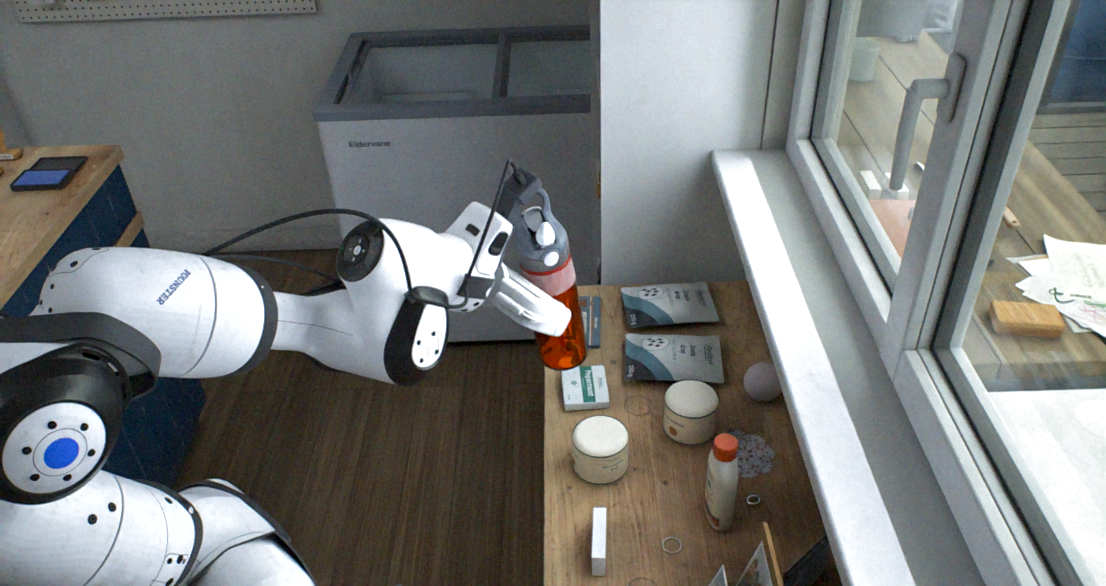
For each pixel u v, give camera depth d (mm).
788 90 1678
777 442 1505
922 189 1030
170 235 3330
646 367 1622
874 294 1286
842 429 1140
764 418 1551
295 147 3127
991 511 906
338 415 2651
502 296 1047
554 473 1463
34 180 1943
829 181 1550
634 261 1922
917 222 1048
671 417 1483
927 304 1076
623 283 1957
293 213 3290
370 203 2532
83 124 3061
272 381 2782
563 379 1618
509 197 1053
